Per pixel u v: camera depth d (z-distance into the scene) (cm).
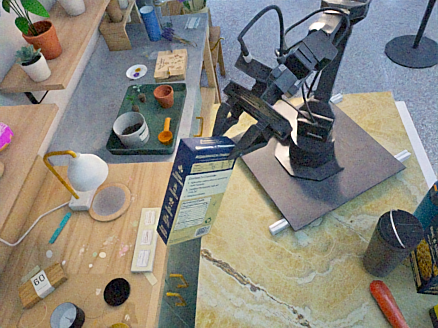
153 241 99.0
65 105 138.8
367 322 75.7
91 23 120.2
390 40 276.4
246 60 50.7
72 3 120.8
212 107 124.3
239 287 83.9
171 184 59.6
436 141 212.5
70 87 142.8
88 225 107.0
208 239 92.8
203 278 86.4
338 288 80.9
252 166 102.6
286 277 84.0
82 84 149.3
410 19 292.0
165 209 62.0
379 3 312.6
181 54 160.7
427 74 249.2
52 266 97.2
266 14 325.7
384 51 270.9
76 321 85.6
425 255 73.5
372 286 77.0
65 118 135.8
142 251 97.5
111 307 90.4
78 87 146.4
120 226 105.3
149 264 94.8
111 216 106.6
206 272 87.3
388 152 99.4
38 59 100.2
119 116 140.0
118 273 96.1
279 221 91.1
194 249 143.3
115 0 158.8
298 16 316.7
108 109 148.8
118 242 102.1
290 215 91.1
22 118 94.7
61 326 88.8
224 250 90.3
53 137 129.3
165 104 141.2
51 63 107.9
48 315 91.3
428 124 221.4
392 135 106.2
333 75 87.5
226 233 93.2
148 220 103.4
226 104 60.4
